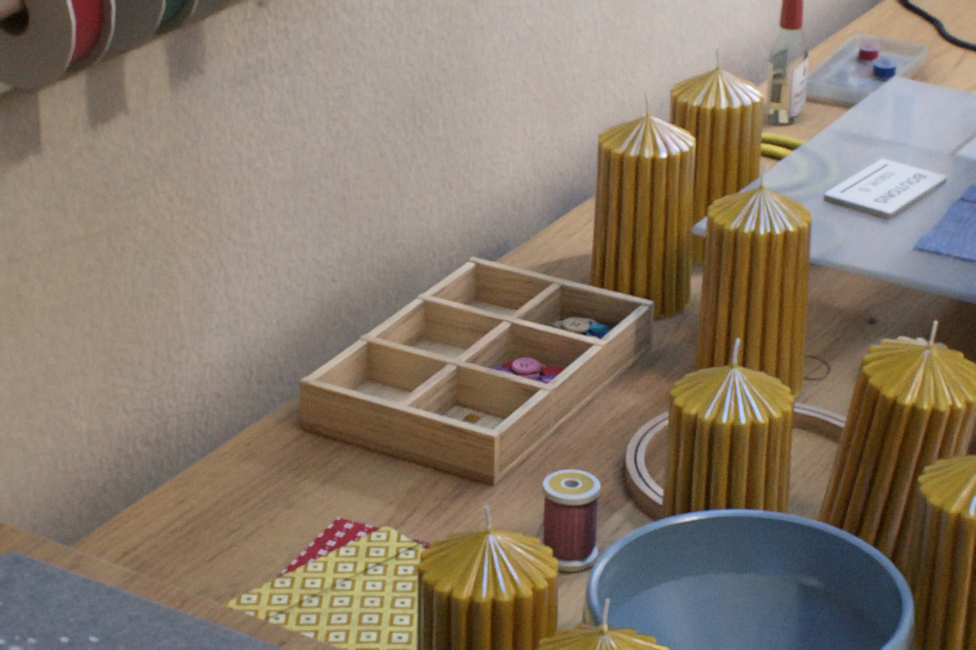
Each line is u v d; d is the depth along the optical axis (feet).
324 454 4.360
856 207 4.797
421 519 4.153
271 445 4.389
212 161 4.267
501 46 5.080
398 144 4.811
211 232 4.318
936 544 3.531
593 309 4.786
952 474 3.528
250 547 4.062
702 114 4.995
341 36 4.532
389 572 3.949
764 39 6.303
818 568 3.643
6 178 3.791
